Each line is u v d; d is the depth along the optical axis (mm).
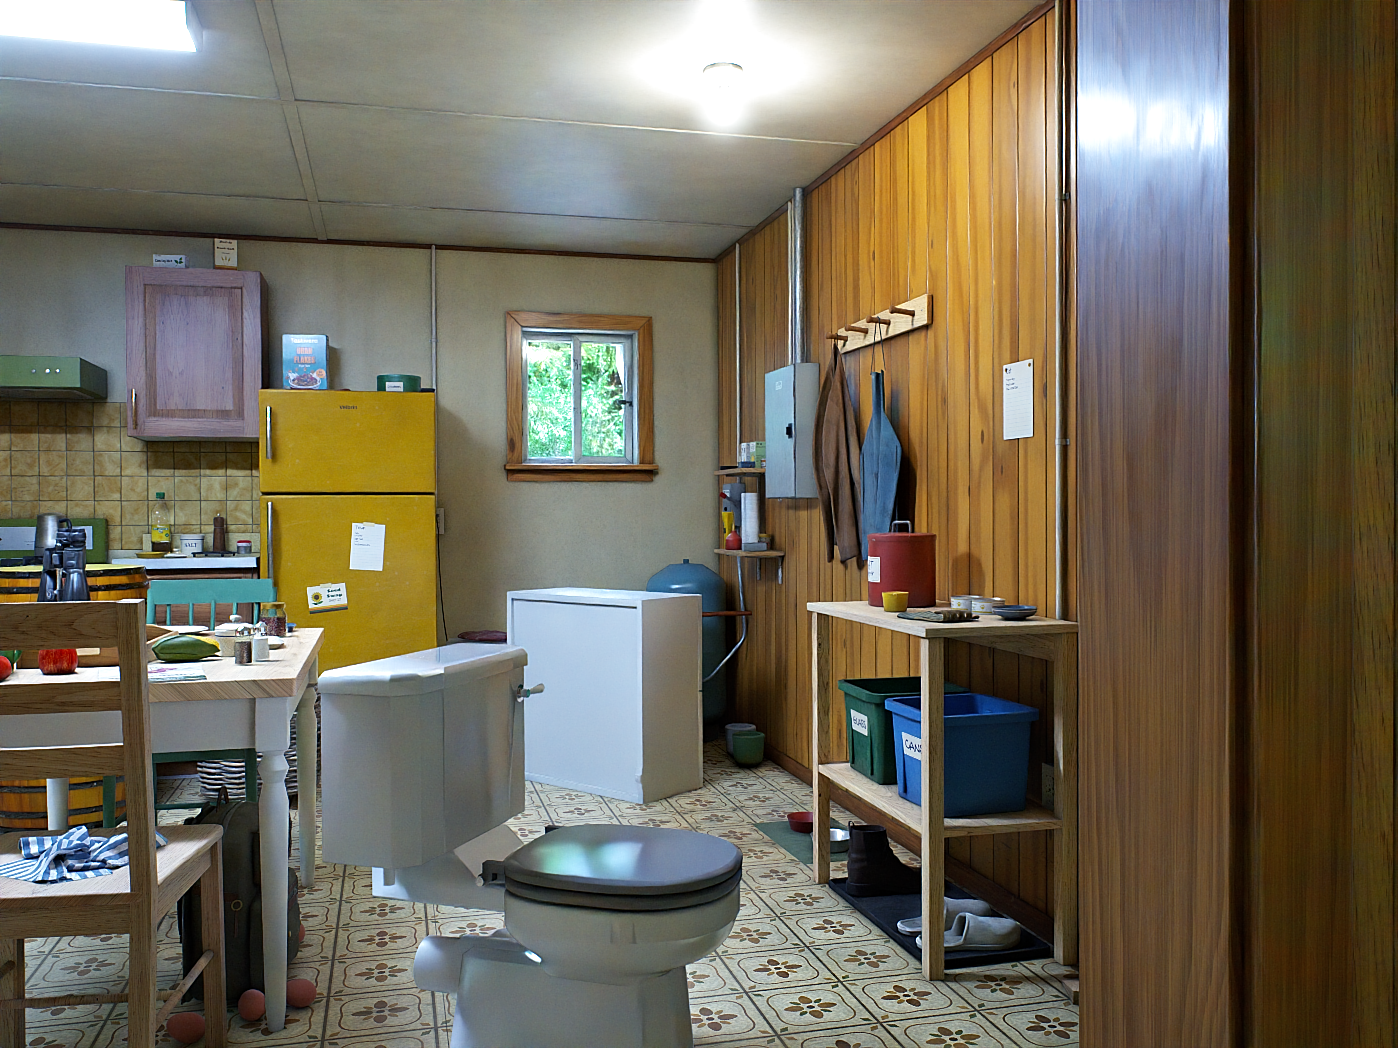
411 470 4950
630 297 5879
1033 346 3058
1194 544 743
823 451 4200
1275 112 701
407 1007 2617
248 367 5118
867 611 3180
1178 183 755
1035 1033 2470
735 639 5730
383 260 5576
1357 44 734
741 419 5603
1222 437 717
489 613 5720
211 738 2465
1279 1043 709
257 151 4159
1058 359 2907
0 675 2423
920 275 3705
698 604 4654
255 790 3439
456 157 4242
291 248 5471
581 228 5316
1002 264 3209
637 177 4508
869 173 4089
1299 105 705
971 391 3386
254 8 2979
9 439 5183
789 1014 2570
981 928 2920
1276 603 705
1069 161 2890
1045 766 2939
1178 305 756
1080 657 867
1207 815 733
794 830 4016
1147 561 789
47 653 2518
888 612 3145
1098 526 844
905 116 3777
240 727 2479
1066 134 2902
